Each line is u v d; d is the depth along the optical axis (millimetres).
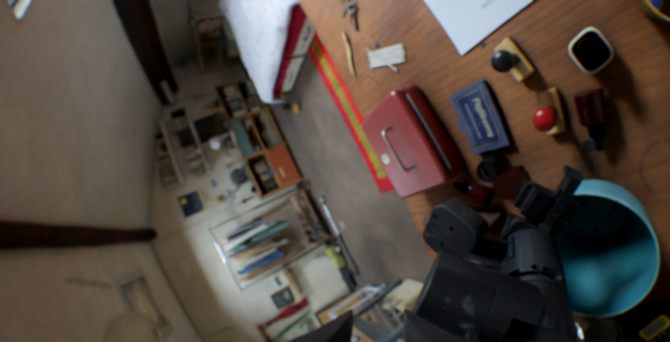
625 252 200
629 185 203
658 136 153
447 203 200
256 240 3149
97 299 1222
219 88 3414
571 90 238
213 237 2998
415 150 443
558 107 251
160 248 2887
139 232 2347
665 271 158
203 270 3072
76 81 1175
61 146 1097
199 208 3240
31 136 780
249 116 3475
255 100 3592
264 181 3702
